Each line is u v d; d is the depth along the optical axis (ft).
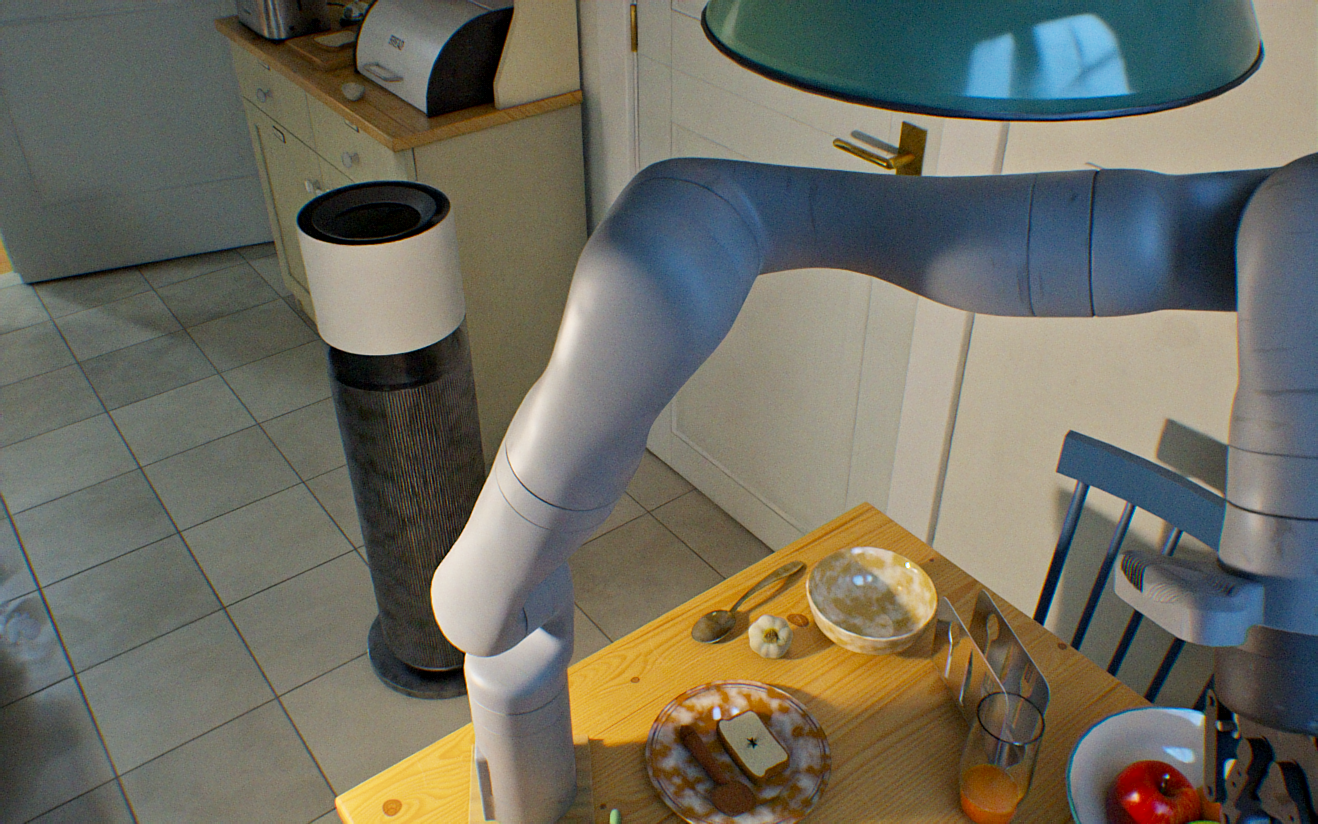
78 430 9.427
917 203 1.779
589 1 7.489
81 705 7.019
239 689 7.113
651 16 7.005
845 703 3.951
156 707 7.001
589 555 8.105
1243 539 1.605
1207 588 1.553
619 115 7.555
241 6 8.938
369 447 6.057
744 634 4.225
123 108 10.963
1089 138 4.797
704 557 8.076
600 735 3.847
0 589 7.874
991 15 1.642
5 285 11.523
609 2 7.182
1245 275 1.521
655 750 3.724
